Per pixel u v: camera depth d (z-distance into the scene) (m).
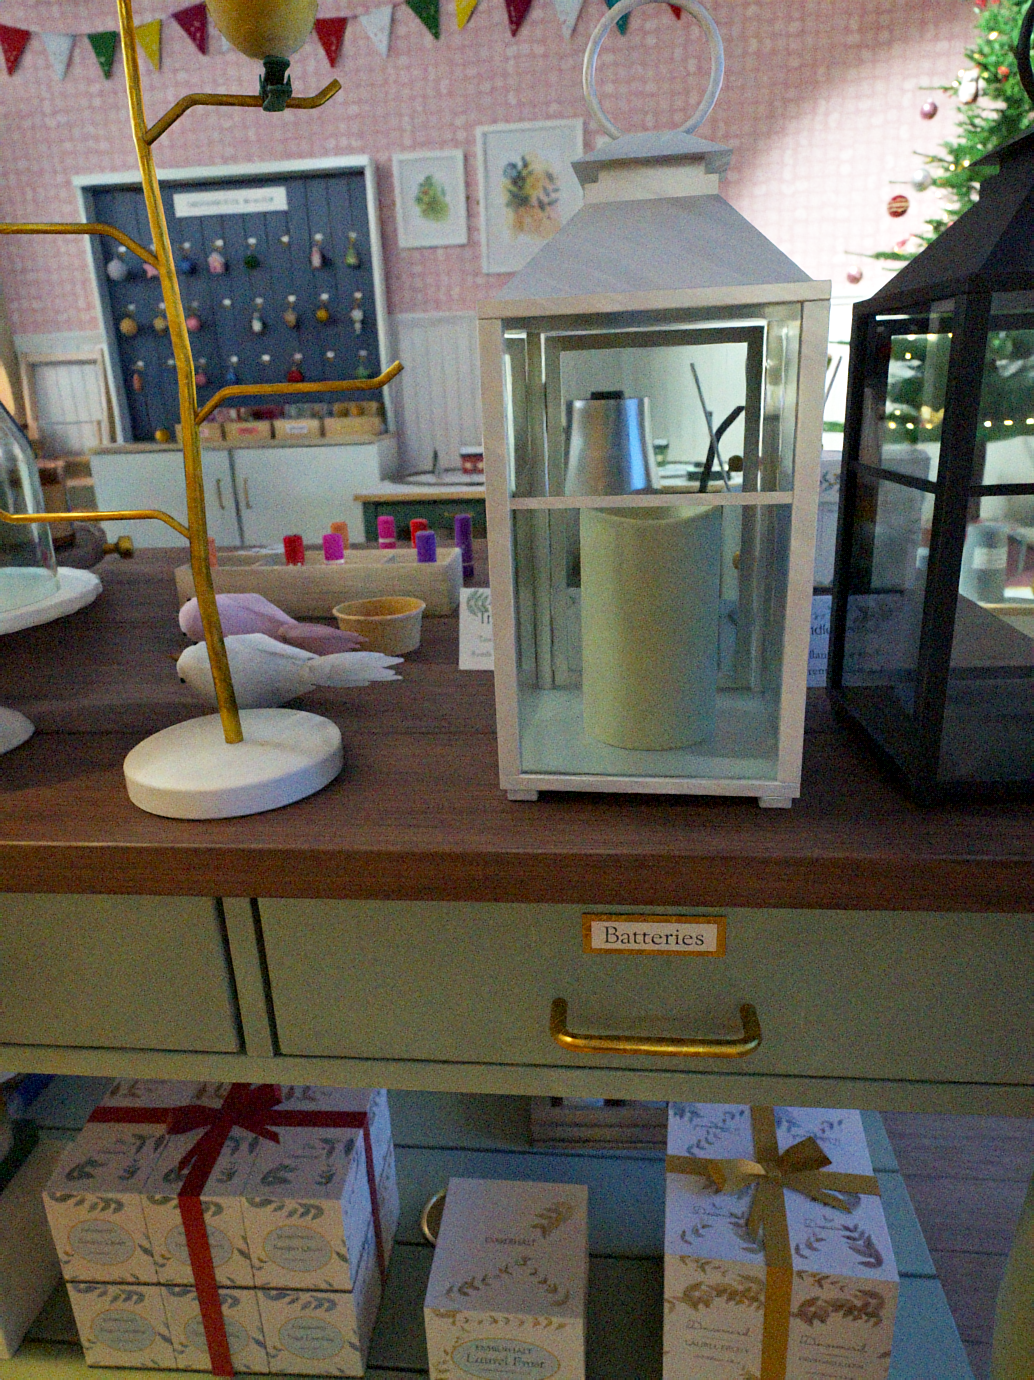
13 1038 0.545
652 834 0.439
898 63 3.583
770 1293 0.656
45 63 3.899
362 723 0.600
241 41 0.409
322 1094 0.811
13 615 0.506
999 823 0.435
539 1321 0.714
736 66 3.642
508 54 3.711
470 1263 0.757
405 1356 0.784
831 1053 0.488
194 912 0.502
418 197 3.901
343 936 0.497
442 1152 0.992
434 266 3.993
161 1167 0.742
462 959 0.494
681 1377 0.700
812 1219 0.684
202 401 4.239
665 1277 0.670
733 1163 0.716
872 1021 0.479
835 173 3.723
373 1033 0.516
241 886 0.452
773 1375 0.681
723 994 0.483
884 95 3.621
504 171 3.835
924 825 0.436
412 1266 0.864
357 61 3.775
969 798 0.461
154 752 0.509
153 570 1.167
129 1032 0.534
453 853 0.434
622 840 0.434
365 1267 0.777
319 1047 0.523
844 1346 0.662
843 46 3.584
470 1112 1.044
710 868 0.422
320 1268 0.729
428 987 0.502
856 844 0.421
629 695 0.488
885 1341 0.654
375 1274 0.812
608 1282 0.841
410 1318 0.816
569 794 0.485
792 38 3.593
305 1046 0.524
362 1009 0.511
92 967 0.522
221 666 0.503
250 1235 0.723
